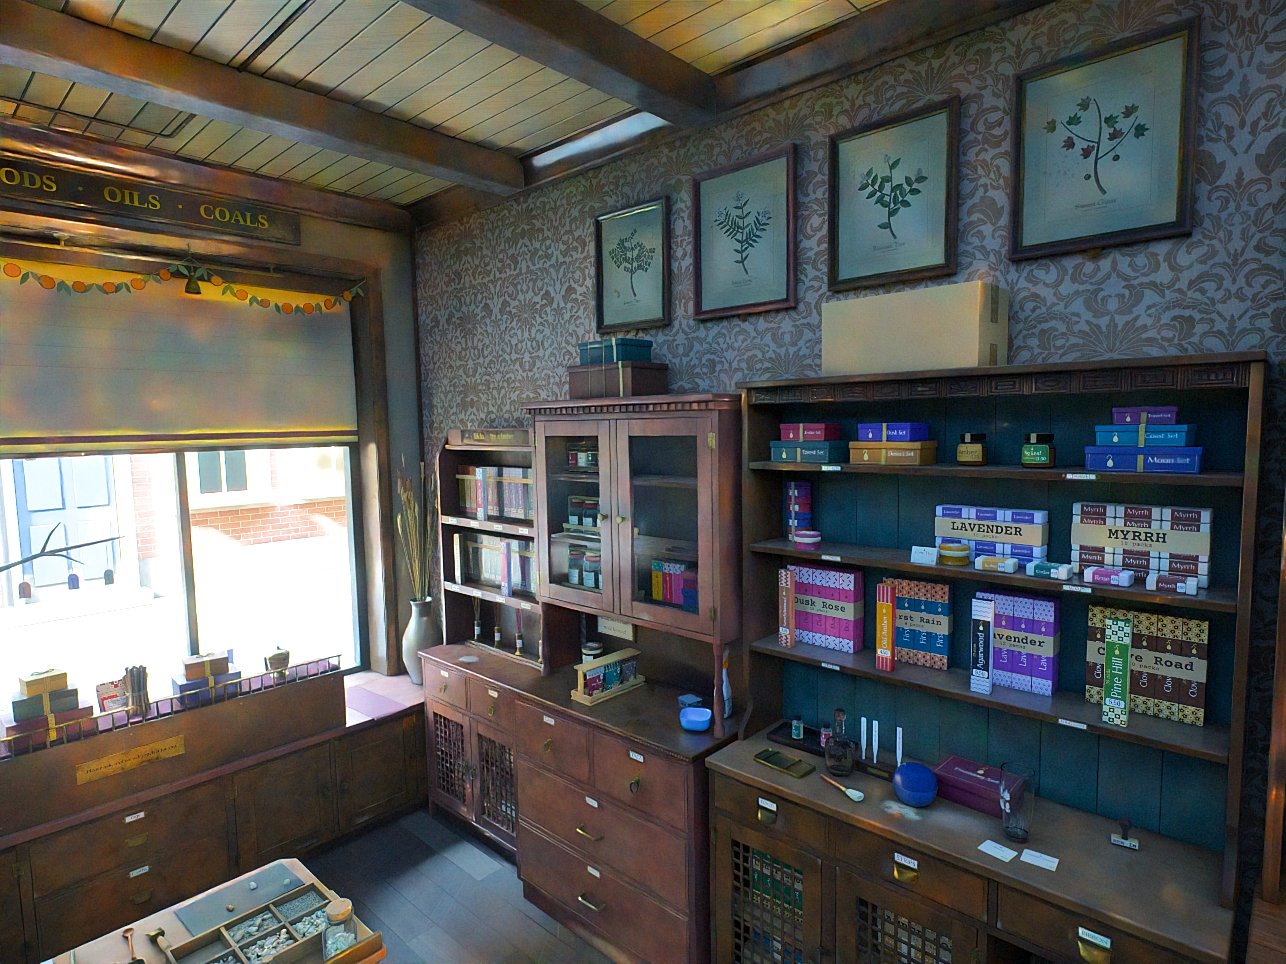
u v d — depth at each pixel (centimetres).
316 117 236.8
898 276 199.3
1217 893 147.5
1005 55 180.0
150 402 304.6
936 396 176.7
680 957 222.2
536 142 281.1
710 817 212.8
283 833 296.1
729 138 236.9
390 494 368.4
